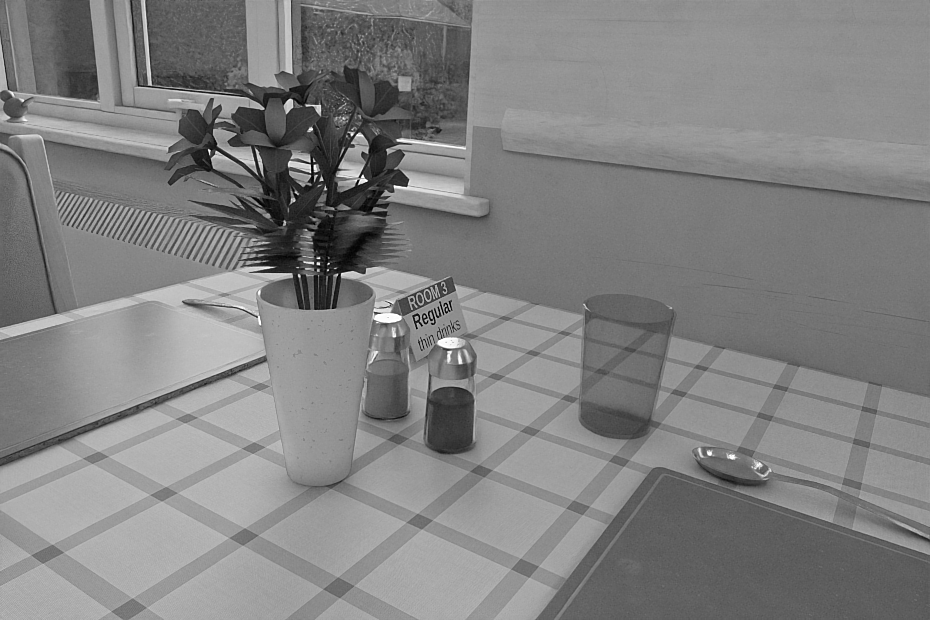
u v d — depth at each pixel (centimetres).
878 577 41.6
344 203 45.6
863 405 65.6
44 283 92.7
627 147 97.4
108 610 36.9
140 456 50.9
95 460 50.1
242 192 39.1
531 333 78.9
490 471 51.5
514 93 106.3
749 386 68.3
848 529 46.0
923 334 85.6
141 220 147.3
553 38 101.1
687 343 78.5
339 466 48.4
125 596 37.9
